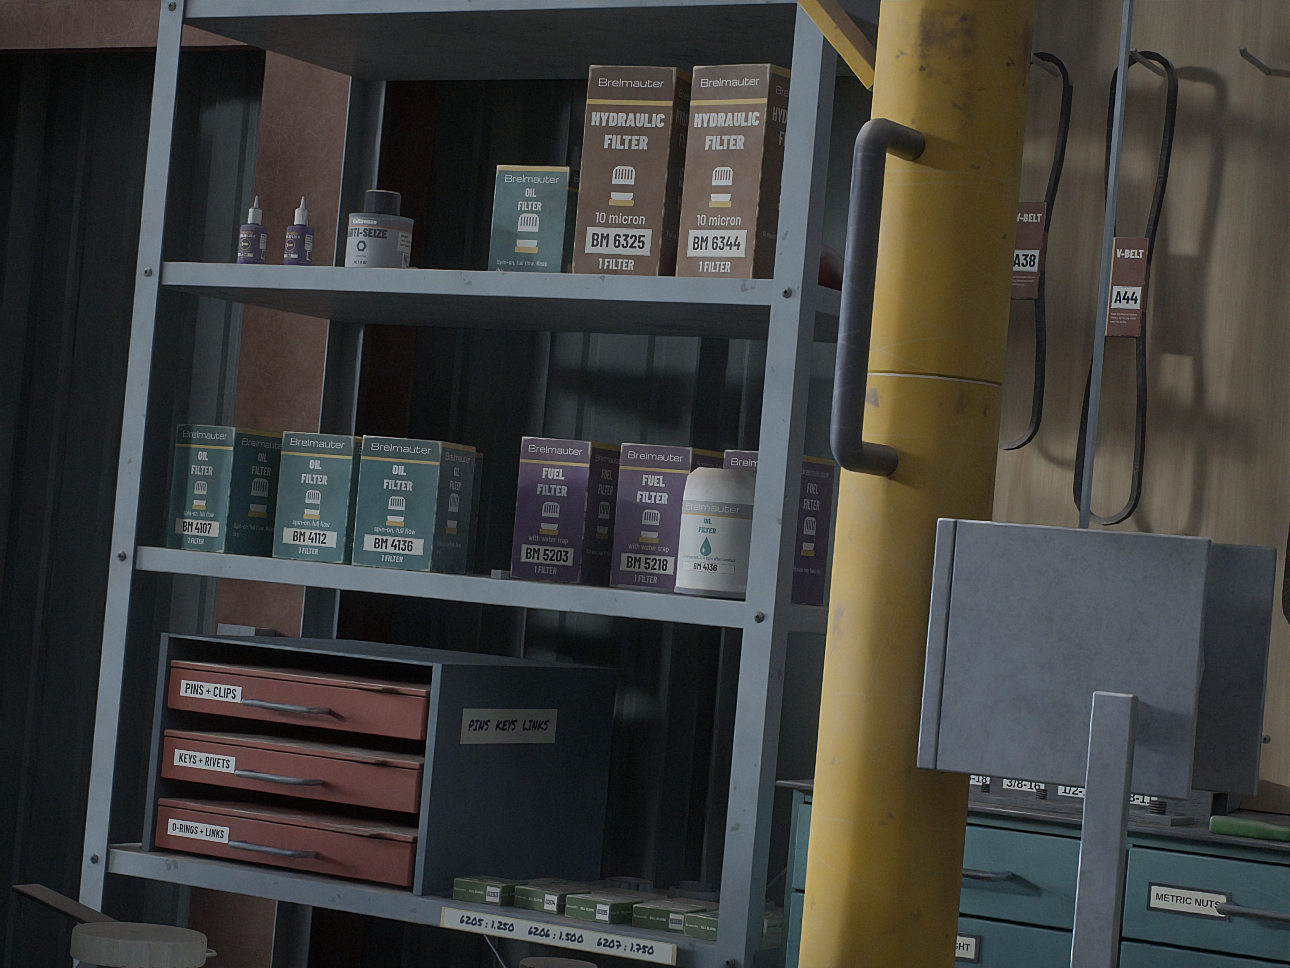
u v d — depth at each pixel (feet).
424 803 11.038
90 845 11.730
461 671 11.152
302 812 11.604
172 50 11.783
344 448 11.505
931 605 5.486
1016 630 5.396
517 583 10.812
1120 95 5.546
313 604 12.904
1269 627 5.519
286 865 11.341
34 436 14.740
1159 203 10.874
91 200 14.653
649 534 11.494
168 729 11.681
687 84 10.999
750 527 10.602
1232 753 5.537
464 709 11.182
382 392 13.649
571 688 11.819
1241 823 9.427
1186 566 5.241
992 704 5.411
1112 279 10.920
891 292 5.608
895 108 5.634
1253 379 10.814
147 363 11.743
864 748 5.573
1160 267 11.023
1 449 14.918
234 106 14.234
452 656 11.872
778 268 10.335
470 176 13.514
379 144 12.936
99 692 11.758
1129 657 5.283
